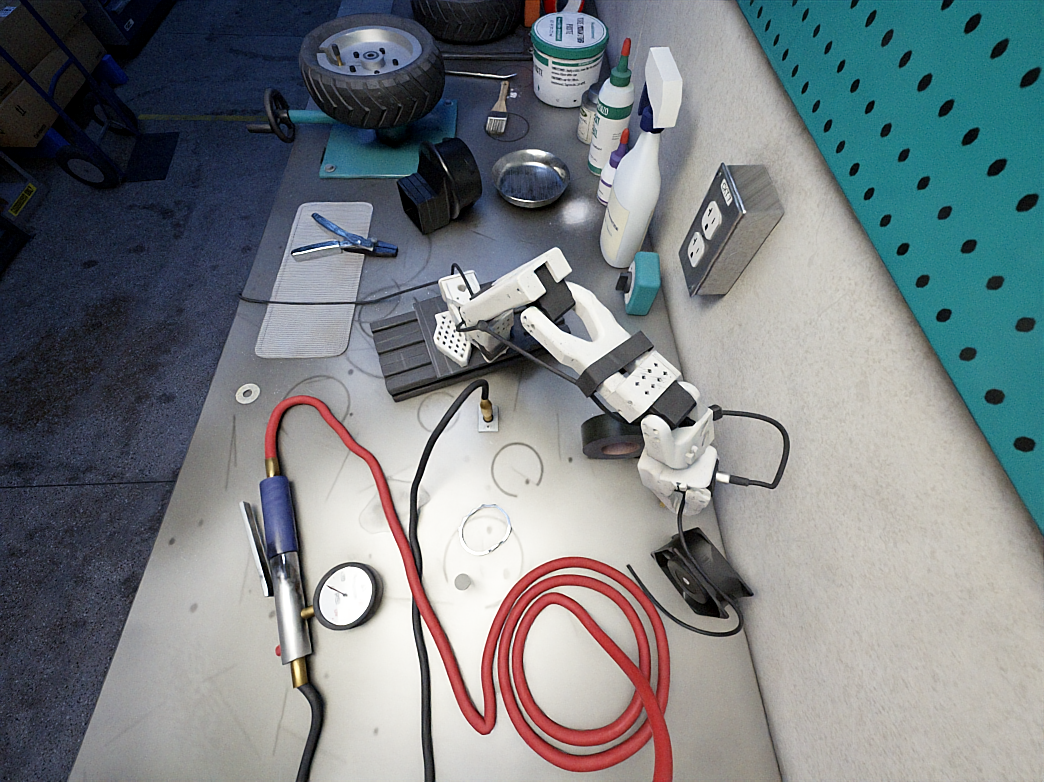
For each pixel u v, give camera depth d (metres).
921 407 0.252
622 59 0.626
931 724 0.253
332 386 0.567
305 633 0.419
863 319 0.291
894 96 0.245
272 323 0.607
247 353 0.587
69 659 1.168
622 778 0.388
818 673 0.345
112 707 0.404
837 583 0.321
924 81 0.227
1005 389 0.193
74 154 1.869
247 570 0.460
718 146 0.484
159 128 2.254
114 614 1.218
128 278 1.784
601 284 0.661
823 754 0.343
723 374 0.484
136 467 1.415
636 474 0.520
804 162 0.345
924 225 0.229
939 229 0.221
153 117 2.295
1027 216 0.184
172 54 2.587
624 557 0.475
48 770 1.063
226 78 2.487
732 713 0.412
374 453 0.525
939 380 0.241
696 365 0.554
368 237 0.695
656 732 0.295
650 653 0.433
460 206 0.665
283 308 0.620
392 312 0.626
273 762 0.388
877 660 0.288
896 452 0.269
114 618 1.214
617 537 0.485
